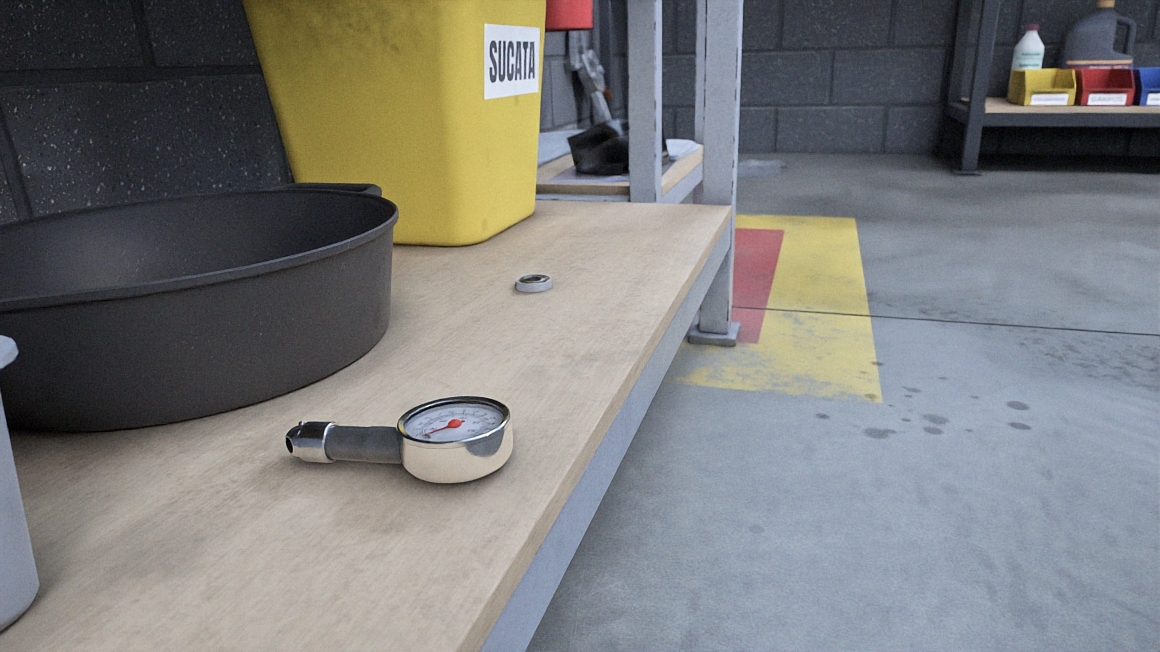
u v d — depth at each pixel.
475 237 0.766
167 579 0.279
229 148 0.997
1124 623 0.491
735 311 1.117
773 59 2.753
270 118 1.067
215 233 0.625
